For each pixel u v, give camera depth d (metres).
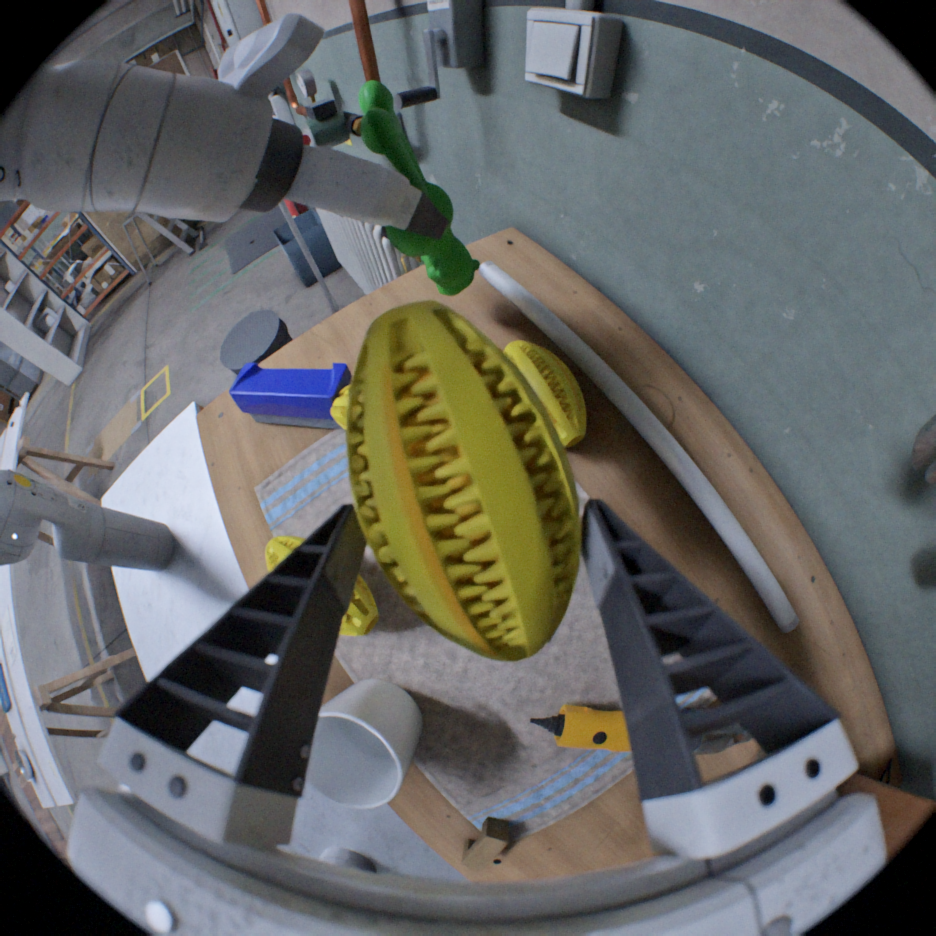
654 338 0.395
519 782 0.225
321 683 0.065
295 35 0.054
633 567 0.085
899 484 0.157
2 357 1.231
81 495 1.008
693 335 0.334
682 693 0.059
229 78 0.068
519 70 0.239
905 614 0.157
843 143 0.075
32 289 1.127
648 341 0.392
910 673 0.137
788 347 0.229
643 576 0.071
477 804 0.216
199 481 0.456
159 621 0.371
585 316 0.408
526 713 0.253
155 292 1.945
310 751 0.052
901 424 0.141
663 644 0.066
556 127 0.279
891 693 0.165
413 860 0.246
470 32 0.206
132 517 0.352
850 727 0.180
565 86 0.195
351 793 0.166
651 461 0.337
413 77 0.358
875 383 0.156
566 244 0.420
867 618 0.218
